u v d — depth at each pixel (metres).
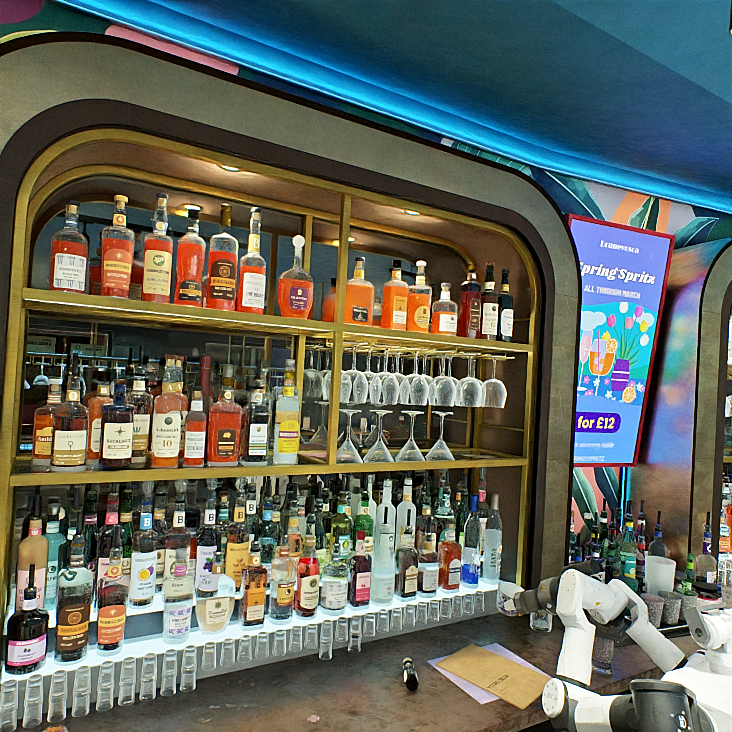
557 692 1.192
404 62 1.660
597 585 1.332
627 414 2.625
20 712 1.336
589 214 2.694
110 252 1.416
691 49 1.328
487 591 2.093
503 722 1.435
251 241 1.631
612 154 2.286
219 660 1.579
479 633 1.939
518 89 1.695
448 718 1.436
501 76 1.613
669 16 1.217
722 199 2.953
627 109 1.698
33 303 1.488
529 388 2.123
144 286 1.478
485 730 1.402
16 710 1.332
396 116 2.178
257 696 1.485
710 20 1.222
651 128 1.828
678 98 1.568
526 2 1.206
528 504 2.120
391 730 1.373
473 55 1.498
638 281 2.528
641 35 1.286
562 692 1.186
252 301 1.606
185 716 1.382
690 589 2.334
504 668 1.696
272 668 1.630
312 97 1.996
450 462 1.925
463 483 2.210
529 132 2.211
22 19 1.547
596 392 2.535
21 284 1.278
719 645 1.059
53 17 1.585
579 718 1.122
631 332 2.558
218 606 1.590
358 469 1.739
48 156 1.302
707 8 1.185
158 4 1.646
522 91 1.706
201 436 1.548
